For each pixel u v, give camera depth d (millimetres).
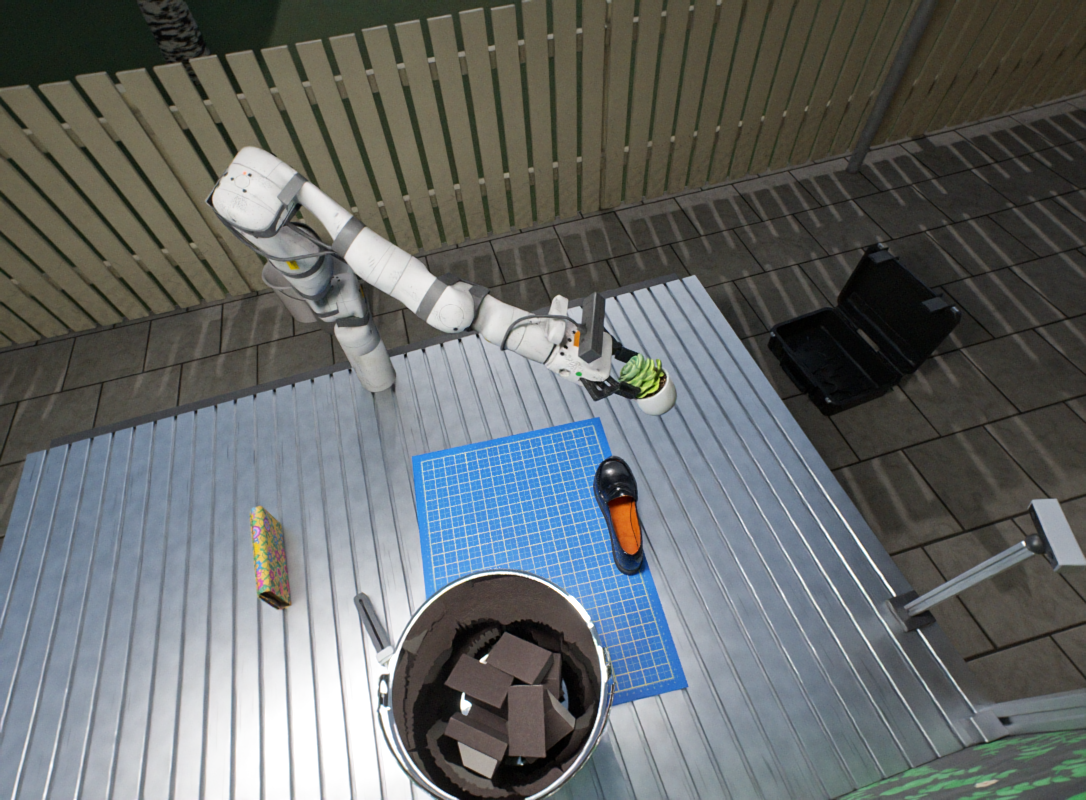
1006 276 2689
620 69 2490
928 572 1935
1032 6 2853
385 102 2324
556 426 1330
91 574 1199
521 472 1266
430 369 1454
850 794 892
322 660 1065
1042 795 558
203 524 1240
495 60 2335
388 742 716
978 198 3018
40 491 1312
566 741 868
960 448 2193
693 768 935
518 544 1171
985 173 3133
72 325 2733
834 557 1120
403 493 1256
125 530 1243
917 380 2386
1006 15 2847
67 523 1261
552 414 1353
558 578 1126
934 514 2051
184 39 4049
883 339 2340
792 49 2647
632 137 2772
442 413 1373
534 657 927
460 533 1192
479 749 841
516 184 2799
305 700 1027
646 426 1319
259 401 1426
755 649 1033
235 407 1435
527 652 937
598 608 1088
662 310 1531
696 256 2895
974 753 870
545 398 1381
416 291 852
